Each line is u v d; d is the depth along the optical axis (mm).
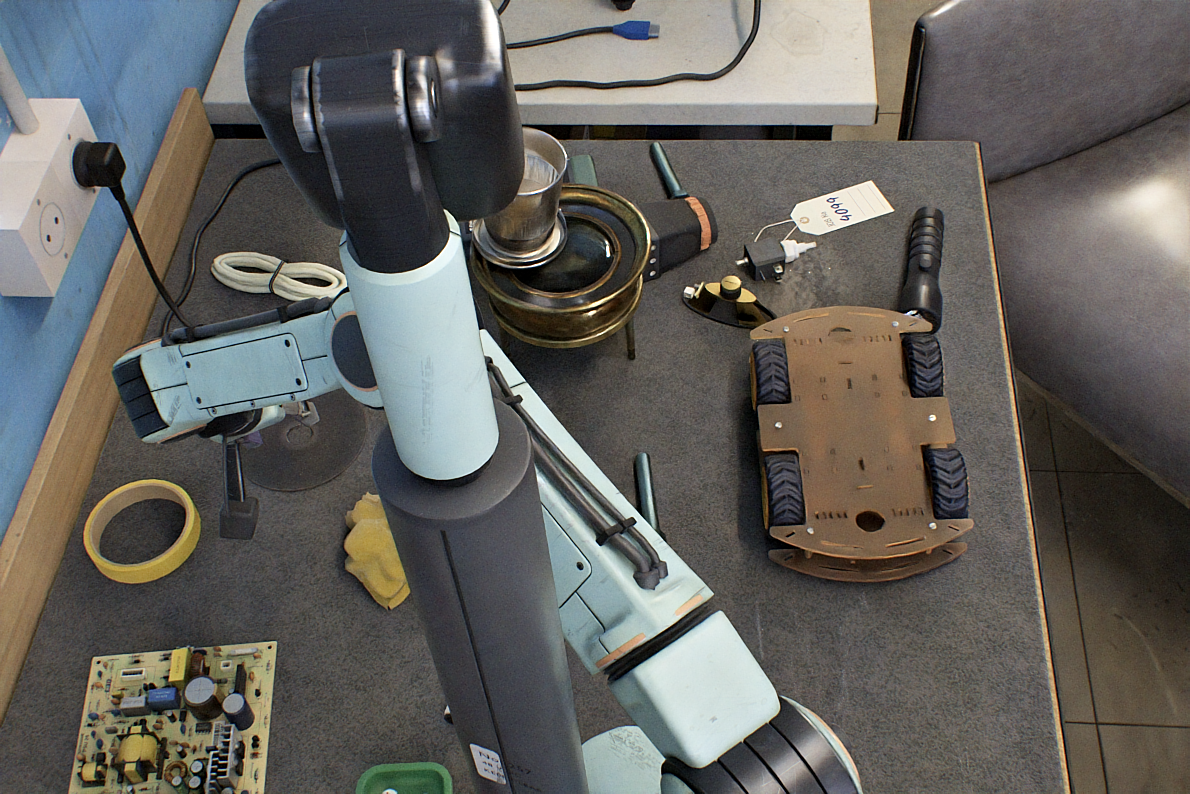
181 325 1283
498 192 407
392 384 406
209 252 1341
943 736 989
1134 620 1919
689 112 1413
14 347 1111
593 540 667
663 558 683
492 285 1140
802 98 1398
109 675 1058
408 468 452
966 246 1285
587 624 677
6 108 1091
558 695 563
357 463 1172
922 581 1068
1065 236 1733
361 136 335
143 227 1287
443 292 378
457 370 403
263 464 1175
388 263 367
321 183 390
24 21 1116
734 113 1410
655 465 1152
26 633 1086
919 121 1719
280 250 1337
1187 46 1761
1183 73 1785
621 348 1233
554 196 1107
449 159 384
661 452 1160
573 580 675
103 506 1137
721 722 646
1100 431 1747
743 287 1270
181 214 1374
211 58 1515
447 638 505
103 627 1087
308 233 1349
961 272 1265
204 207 1381
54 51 1166
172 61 1410
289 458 1177
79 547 1136
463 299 389
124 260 1258
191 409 828
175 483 1170
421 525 444
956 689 1011
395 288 370
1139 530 2007
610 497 694
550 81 1429
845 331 1230
